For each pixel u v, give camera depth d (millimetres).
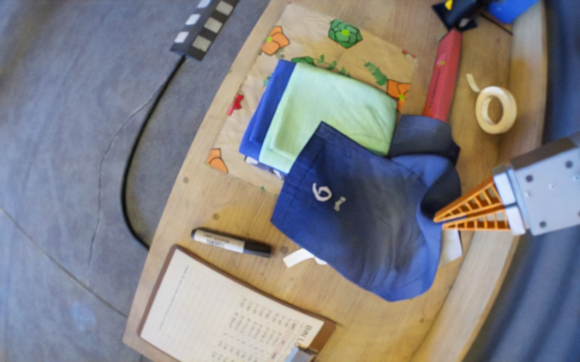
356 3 392
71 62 1336
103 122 1298
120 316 1206
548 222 122
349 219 295
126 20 1353
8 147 1294
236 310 350
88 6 1374
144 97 1307
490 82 381
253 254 347
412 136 338
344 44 385
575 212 105
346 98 350
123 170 1248
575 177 101
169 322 347
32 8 1396
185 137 1287
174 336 345
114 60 1330
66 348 1176
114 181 1270
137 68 1322
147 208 1258
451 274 355
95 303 1211
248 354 343
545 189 120
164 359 345
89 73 1326
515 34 378
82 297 1213
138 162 1278
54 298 1208
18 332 1175
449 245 235
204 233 350
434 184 258
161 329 346
